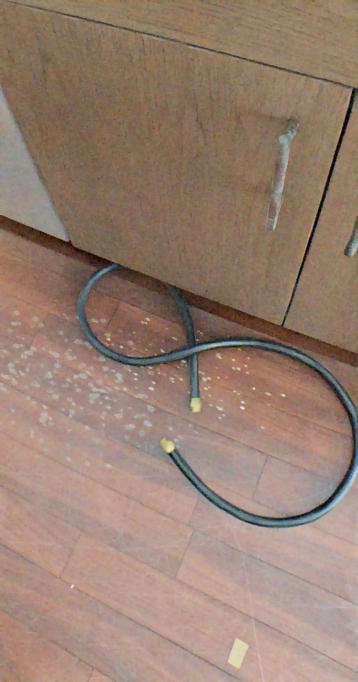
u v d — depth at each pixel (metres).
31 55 0.652
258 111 0.561
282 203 0.675
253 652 0.797
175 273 1.005
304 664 0.783
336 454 0.953
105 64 0.606
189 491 0.940
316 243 0.715
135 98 0.633
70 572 0.879
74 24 0.574
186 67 0.555
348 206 0.622
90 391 1.056
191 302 1.144
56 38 0.606
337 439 0.968
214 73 0.544
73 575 0.876
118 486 0.954
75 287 1.184
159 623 0.828
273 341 1.083
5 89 0.741
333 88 0.492
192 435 0.995
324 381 1.030
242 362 1.065
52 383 1.070
